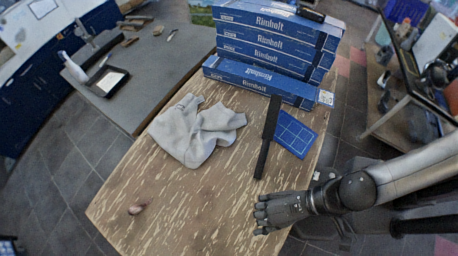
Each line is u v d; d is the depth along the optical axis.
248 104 0.670
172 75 0.770
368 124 1.270
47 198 1.162
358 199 0.218
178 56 0.849
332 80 0.731
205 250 0.412
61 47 1.532
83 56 0.881
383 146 1.329
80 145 1.490
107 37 0.977
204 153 0.538
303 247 0.983
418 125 1.223
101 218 0.452
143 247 0.412
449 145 0.137
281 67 0.652
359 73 1.873
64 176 1.301
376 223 0.384
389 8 1.244
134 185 0.517
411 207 0.361
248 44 0.643
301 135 0.585
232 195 0.496
